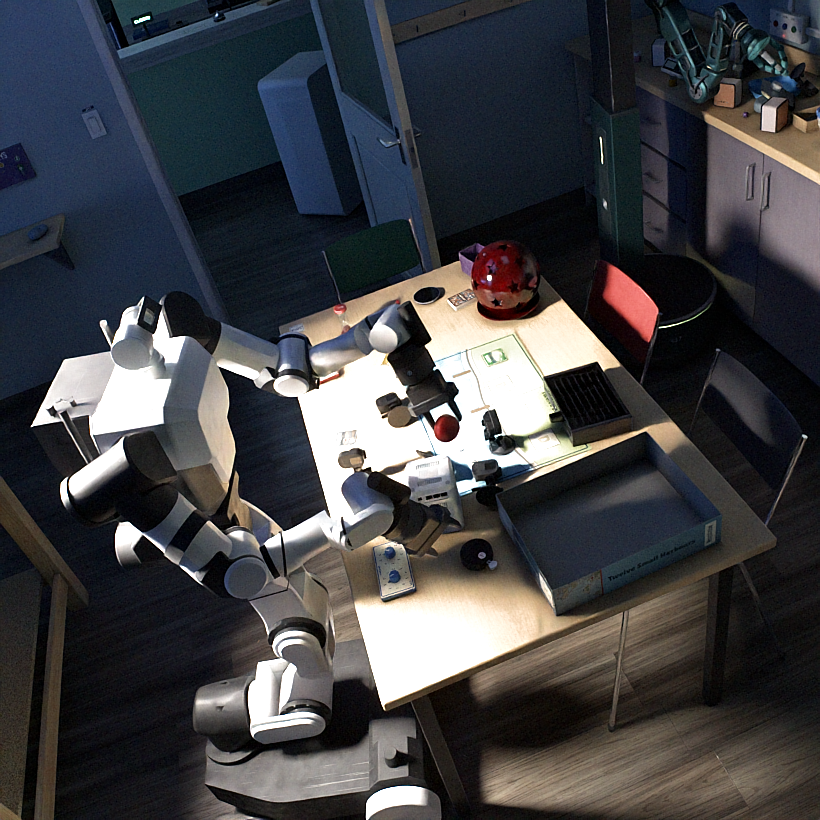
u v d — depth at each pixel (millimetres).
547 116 4038
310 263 4606
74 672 2714
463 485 1914
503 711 2256
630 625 2369
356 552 1834
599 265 2499
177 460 1373
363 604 1717
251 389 3766
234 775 2110
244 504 1702
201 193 5604
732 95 2795
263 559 1399
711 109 2857
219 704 2076
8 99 3265
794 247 2651
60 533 3289
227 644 2659
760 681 2142
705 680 2068
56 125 3387
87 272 3803
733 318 3343
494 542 1763
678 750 2056
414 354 1637
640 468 1827
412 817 1998
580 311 3632
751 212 2830
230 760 2124
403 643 1620
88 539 3221
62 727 2549
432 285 2659
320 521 1435
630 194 2827
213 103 5286
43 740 2275
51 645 2551
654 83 3158
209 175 5553
